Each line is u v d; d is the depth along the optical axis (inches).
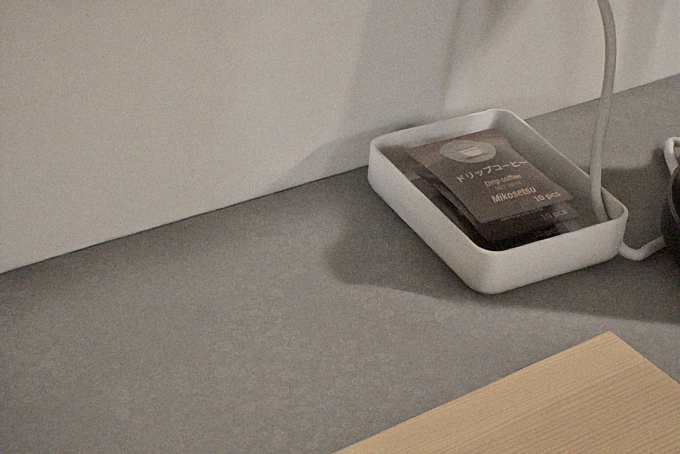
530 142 37.22
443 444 28.87
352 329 32.36
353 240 34.97
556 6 38.51
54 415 29.66
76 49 31.50
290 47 34.53
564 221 35.94
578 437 29.26
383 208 36.09
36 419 29.54
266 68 34.46
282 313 32.65
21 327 31.74
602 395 30.29
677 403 30.23
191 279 33.41
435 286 33.76
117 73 32.35
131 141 33.45
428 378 31.24
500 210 34.22
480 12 37.19
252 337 31.94
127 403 30.07
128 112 33.02
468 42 37.48
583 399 30.16
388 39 36.01
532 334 32.60
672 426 29.68
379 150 36.57
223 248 34.41
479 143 36.38
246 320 32.39
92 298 32.66
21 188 32.51
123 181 33.89
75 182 33.20
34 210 32.98
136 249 34.17
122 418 29.71
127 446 29.09
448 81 37.79
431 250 34.84
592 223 35.69
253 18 33.56
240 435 29.53
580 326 32.93
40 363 30.87
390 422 30.10
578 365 30.99
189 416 29.88
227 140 34.91
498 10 37.48
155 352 31.36
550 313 33.23
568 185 36.25
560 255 33.82
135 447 29.09
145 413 29.87
